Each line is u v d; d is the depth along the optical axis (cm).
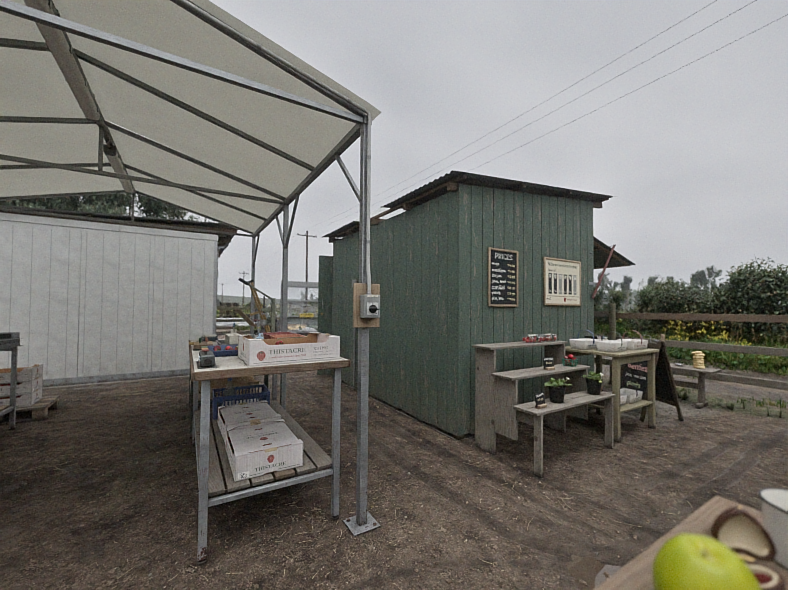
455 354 299.6
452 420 301.3
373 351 430.0
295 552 160.8
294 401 413.3
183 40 166.4
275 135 230.2
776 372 596.9
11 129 252.3
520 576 147.5
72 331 489.2
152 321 538.4
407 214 369.2
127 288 522.6
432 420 325.2
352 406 397.2
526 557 158.7
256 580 144.1
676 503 204.1
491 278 316.9
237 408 249.3
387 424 337.1
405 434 311.1
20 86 213.2
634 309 1224.9
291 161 253.3
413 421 346.5
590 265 406.4
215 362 174.0
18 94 218.4
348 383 493.4
